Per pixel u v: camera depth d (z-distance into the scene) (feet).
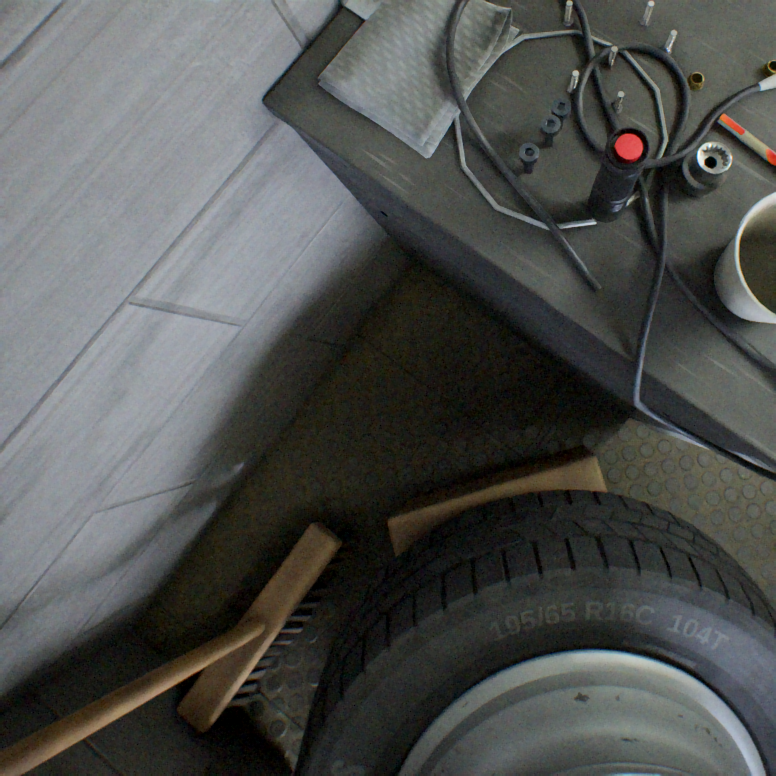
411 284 3.935
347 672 2.497
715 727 2.489
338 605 3.544
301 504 3.660
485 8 1.693
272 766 3.307
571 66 1.687
